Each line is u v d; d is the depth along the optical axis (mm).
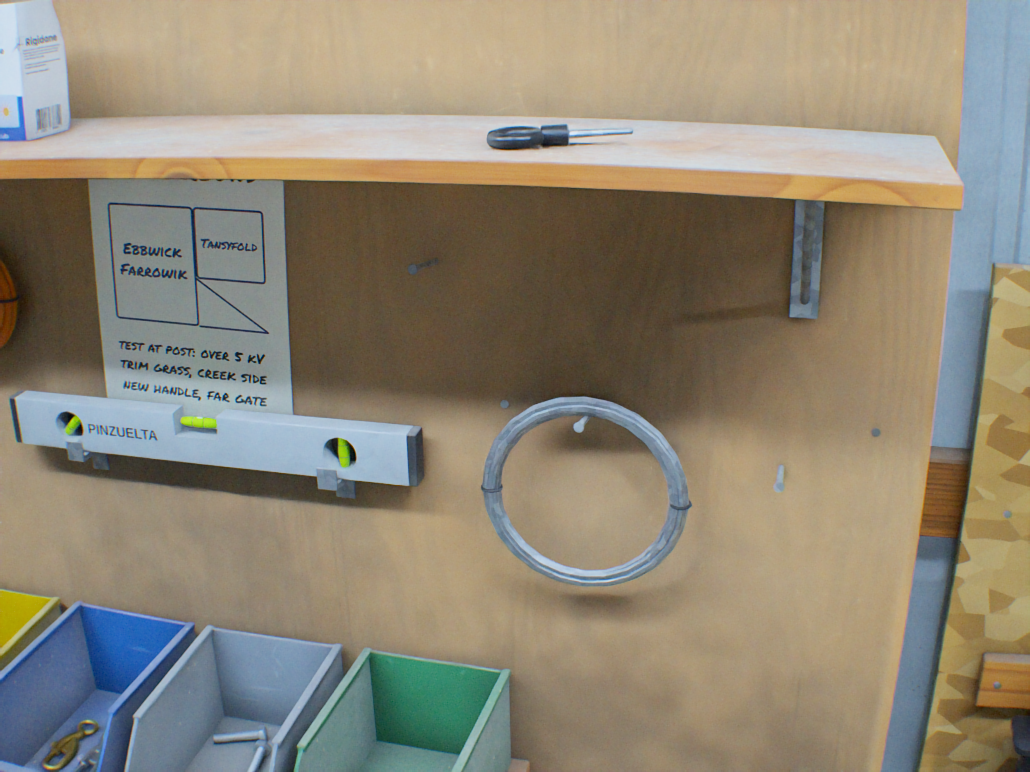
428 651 1218
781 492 1068
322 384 1137
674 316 1035
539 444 1107
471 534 1157
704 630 1136
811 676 1127
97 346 1184
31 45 959
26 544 1302
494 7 977
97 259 1147
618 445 1089
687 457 1078
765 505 1076
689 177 788
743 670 1142
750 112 959
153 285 1141
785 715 1148
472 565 1169
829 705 1134
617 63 970
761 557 1095
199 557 1246
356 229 1074
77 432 1212
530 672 1198
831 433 1038
